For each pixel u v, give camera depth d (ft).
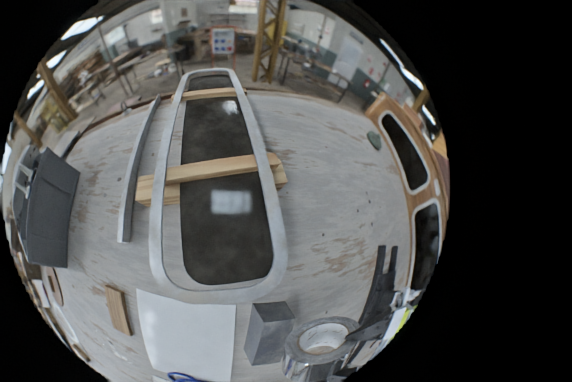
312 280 0.809
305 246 0.922
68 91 8.420
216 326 0.687
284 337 0.453
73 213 0.978
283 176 0.942
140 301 0.729
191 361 0.490
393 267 0.582
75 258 0.778
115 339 0.454
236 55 10.655
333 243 0.912
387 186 1.114
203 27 12.591
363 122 1.706
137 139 1.332
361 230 0.928
